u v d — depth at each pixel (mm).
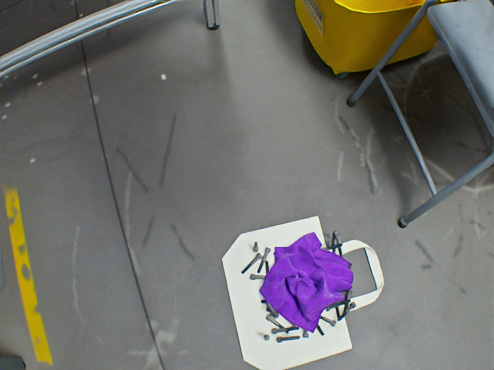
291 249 1151
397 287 1159
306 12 1246
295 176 1270
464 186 1252
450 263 1176
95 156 1302
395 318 1131
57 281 1177
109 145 1313
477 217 1218
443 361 1084
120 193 1262
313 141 1305
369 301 1140
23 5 1534
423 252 1189
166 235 1219
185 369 1099
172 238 1216
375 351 1104
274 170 1277
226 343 1121
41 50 1194
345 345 1103
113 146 1311
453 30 925
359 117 1331
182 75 1389
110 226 1229
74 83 1392
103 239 1217
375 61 1250
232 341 1123
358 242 1192
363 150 1294
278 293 1116
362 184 1259
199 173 1278
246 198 1251
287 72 1386
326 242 1206
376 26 1072
